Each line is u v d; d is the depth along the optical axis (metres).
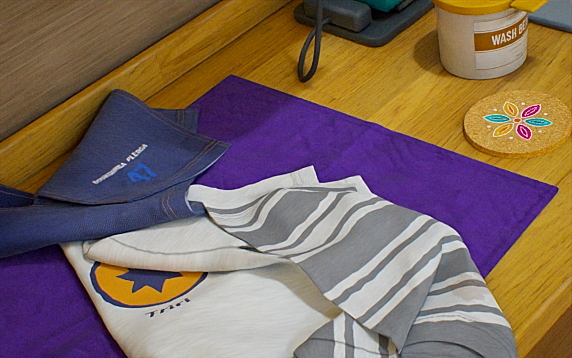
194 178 0.913
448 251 0.783
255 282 0.776
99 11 0.988
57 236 0.844
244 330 0.735
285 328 0.745
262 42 1.095
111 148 0.947
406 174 0.879
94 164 0.934
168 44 1.038
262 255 0.769
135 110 0.972
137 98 0.979
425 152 0.899
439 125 0.929
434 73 0.996
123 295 0.798
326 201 0.826
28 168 0.961
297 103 0.992
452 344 0.710
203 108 1.012
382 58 1.032
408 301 0.730
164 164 0.938
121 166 0.936
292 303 0.764
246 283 0.775
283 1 1.144
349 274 0.761
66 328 0.799
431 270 0.754
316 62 0.980
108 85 0.997
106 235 0.843
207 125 0.987
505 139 0.886
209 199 0.872
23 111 0.963
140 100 0.979
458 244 0.783
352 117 0.959
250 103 1.005
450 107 0.947
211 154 0.940
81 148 0.948
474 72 0.969
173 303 0.777
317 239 0.797
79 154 0.942
